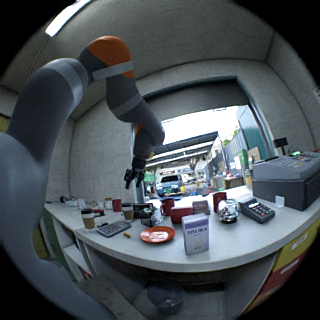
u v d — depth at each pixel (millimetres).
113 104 293
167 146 5717
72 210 662
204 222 201
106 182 951
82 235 289
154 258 191
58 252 456
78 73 112
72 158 1323
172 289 373
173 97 955
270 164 286
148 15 267
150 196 7839
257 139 802
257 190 396
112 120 1066
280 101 415
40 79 54
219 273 424
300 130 301
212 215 409
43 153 109
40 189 87
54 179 1029
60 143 1203
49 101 85
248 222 228
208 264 137
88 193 1045
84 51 129
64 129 1281
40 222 612
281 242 69
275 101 446
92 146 1131
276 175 244
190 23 335
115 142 984
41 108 79
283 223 108
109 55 158
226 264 120
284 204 170
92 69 181
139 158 476
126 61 196
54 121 112
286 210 142
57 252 474
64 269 429
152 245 258
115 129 1018
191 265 150
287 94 350
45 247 493
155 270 625
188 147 6633
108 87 248
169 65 894
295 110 316
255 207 250
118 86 245
